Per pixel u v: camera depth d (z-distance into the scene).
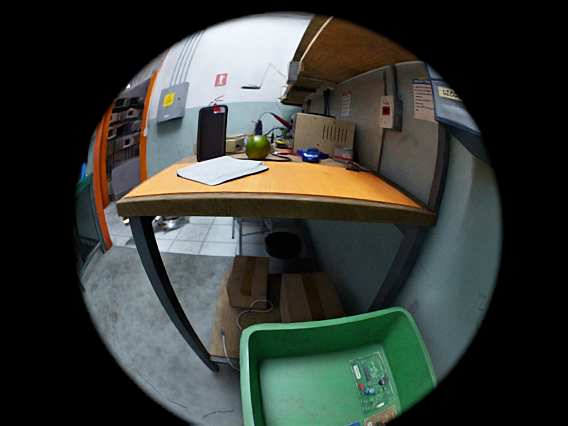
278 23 1.061
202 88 1.600
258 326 0.263
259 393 0.225
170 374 0.543
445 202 0.290
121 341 0.534
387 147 0.512
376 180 0.455
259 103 1.835
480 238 0.174
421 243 0.354
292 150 0.676
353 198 0.301
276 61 1.529
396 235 0.495
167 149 1.936
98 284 0.799
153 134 1.770
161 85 1.371
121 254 1.239
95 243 1.141
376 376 0.248
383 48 0.203
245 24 0.997
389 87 0.401
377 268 0.590
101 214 1.067
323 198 0.289
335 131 0.646
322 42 0.288
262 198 0.271
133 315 0.776
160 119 1.581
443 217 0.300
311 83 0.846
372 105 0.529
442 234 0.303
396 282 0.408
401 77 0.312
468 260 0.208
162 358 0.615
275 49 1.408
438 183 0.283
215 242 1.638
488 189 0.137
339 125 0.634
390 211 0.299
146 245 0.293
